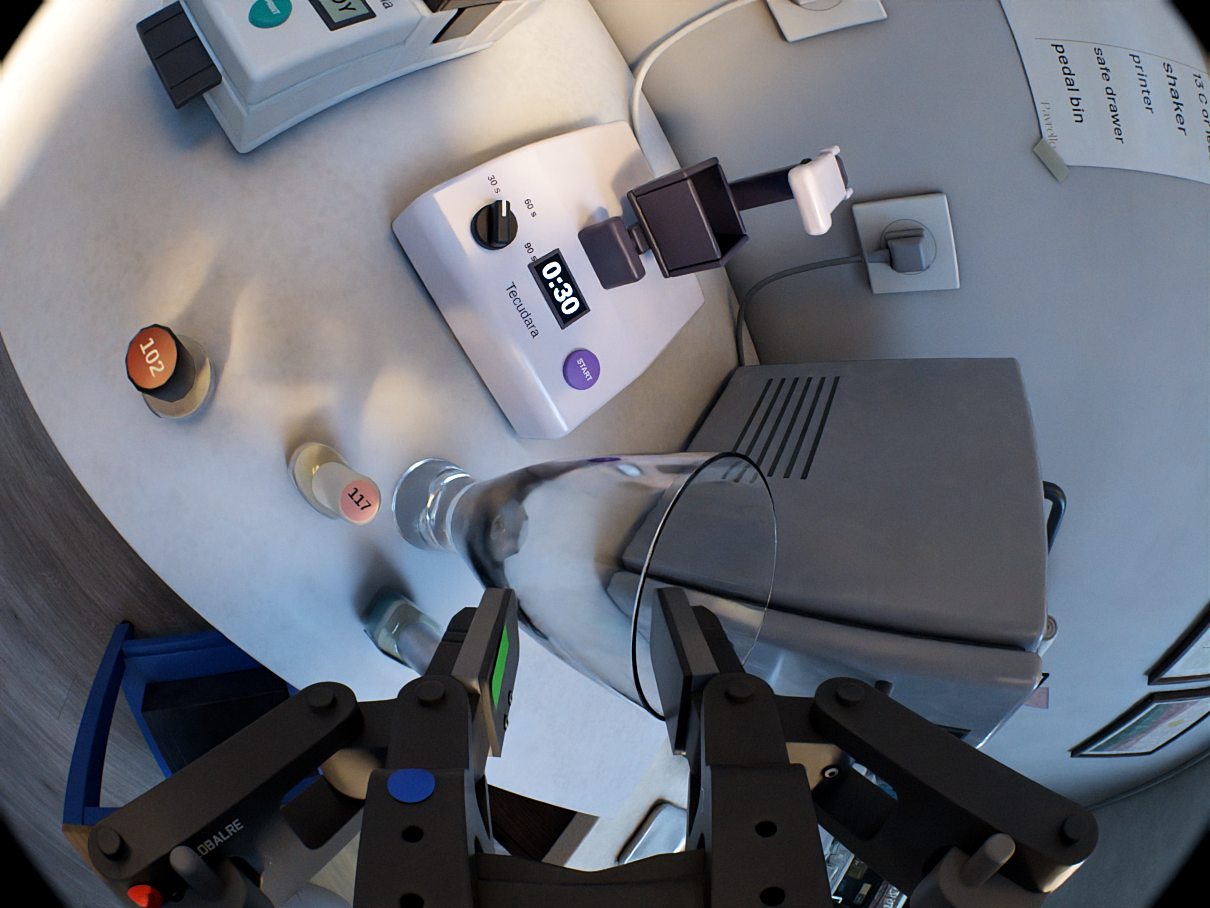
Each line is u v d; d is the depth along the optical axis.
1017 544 0.152
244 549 0.138
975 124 0.188
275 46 0.076
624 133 0.215
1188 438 0.158
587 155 0.195
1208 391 0.120
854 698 0.056
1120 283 0.169
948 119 0.200
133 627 0.464
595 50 0.269
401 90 0.169
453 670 0.070
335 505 0.110
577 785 0.282
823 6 0.184
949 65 0.168
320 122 0.143
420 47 0.140
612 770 0.312
